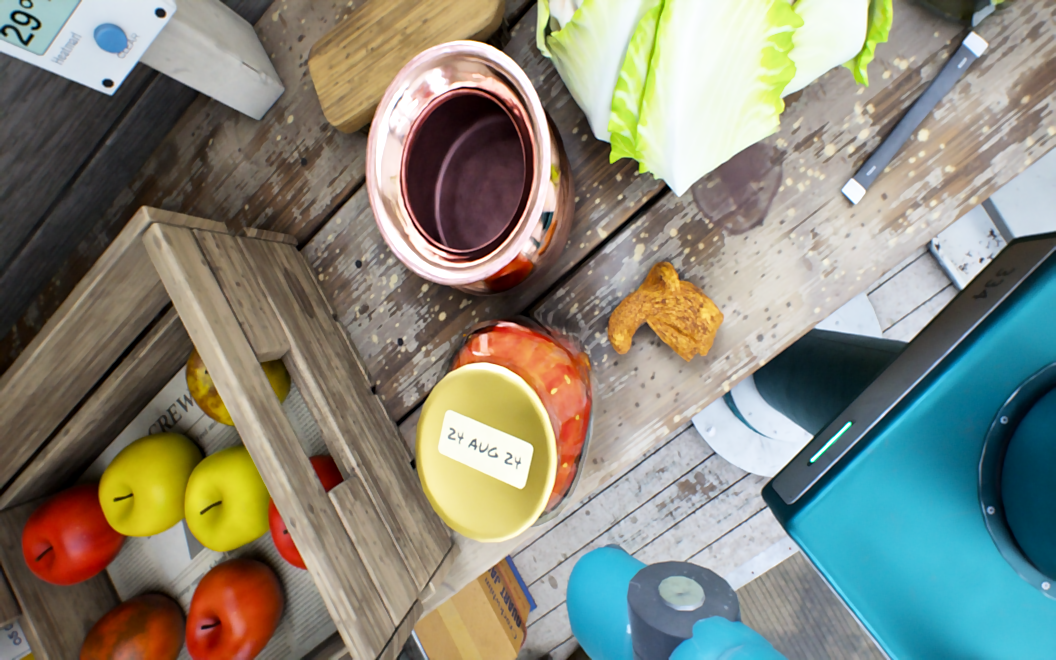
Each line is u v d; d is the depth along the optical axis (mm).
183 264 272
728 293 326
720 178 323
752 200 319
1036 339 350
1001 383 356
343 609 254
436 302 375
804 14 227
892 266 304
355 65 329
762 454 1102
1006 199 878
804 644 1143
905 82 297
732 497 1166
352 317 392
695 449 1180
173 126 460
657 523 1210
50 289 464
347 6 378
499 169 356
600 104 257
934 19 291
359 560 277
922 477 371
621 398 346
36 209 435
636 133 241
